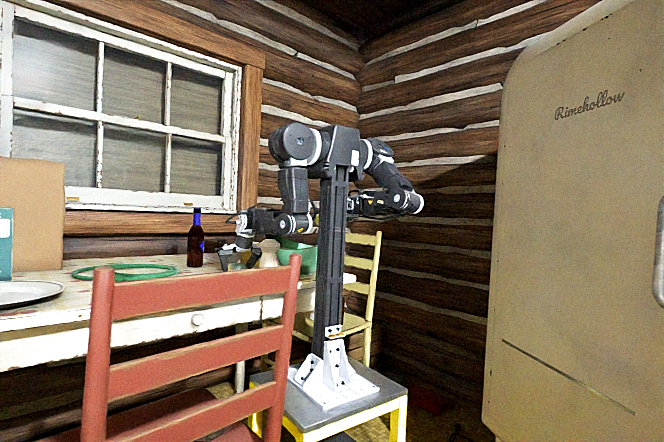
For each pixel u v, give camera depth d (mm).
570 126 888
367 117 2555
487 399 1162
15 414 1412
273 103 2128
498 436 1113
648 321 691
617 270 756
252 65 1962
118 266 1264
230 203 1973
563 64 917
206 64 1901
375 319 2483
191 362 610
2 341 756
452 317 2061
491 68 1894
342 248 1085
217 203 1944
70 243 1496
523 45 1799
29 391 1430
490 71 1897
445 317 2084
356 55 2547
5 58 1377
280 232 980
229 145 1973
